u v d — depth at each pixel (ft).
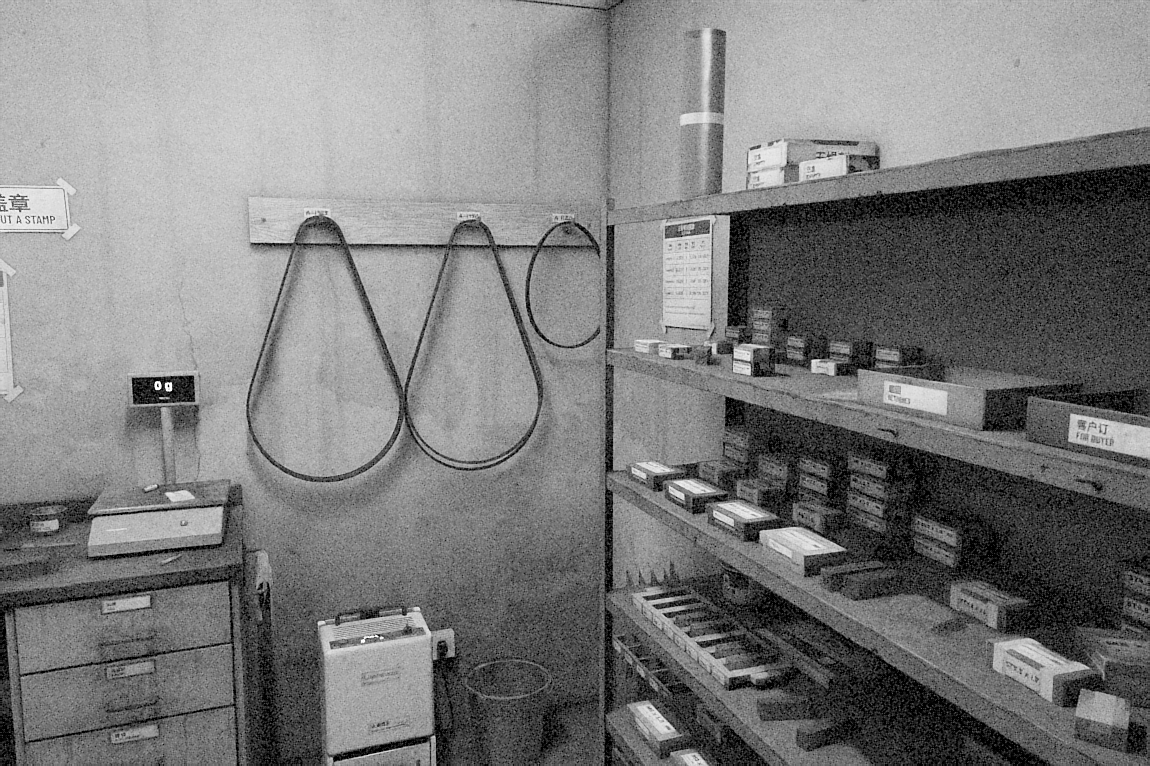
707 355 5.546
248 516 8.572
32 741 6.506
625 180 9.038
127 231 7.881
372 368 8.817
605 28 9.238
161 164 7.910
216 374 8.299
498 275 9.164
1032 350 4.467
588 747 9.271
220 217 8.137
